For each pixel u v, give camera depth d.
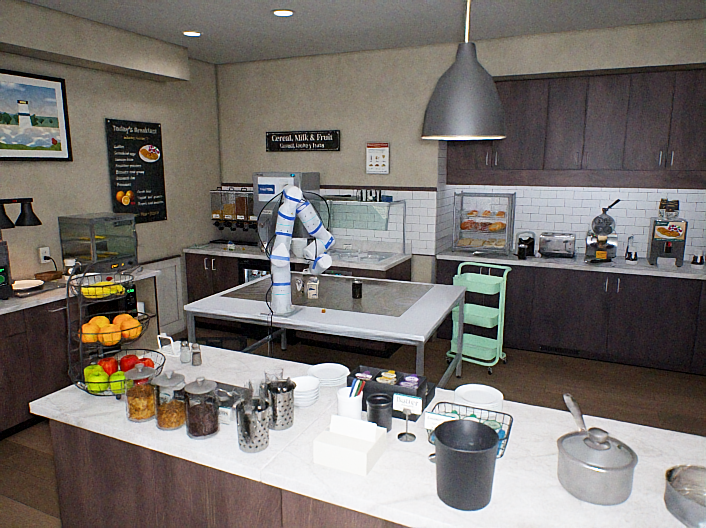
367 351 4.702
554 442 1.610
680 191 4.590
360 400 1.710
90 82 4.209
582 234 4.981
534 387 4.039
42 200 3.922
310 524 1.472
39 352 3.342
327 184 5.239
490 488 1.301
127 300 4.033
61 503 1.958
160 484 1.708
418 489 1.377
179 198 5.215
